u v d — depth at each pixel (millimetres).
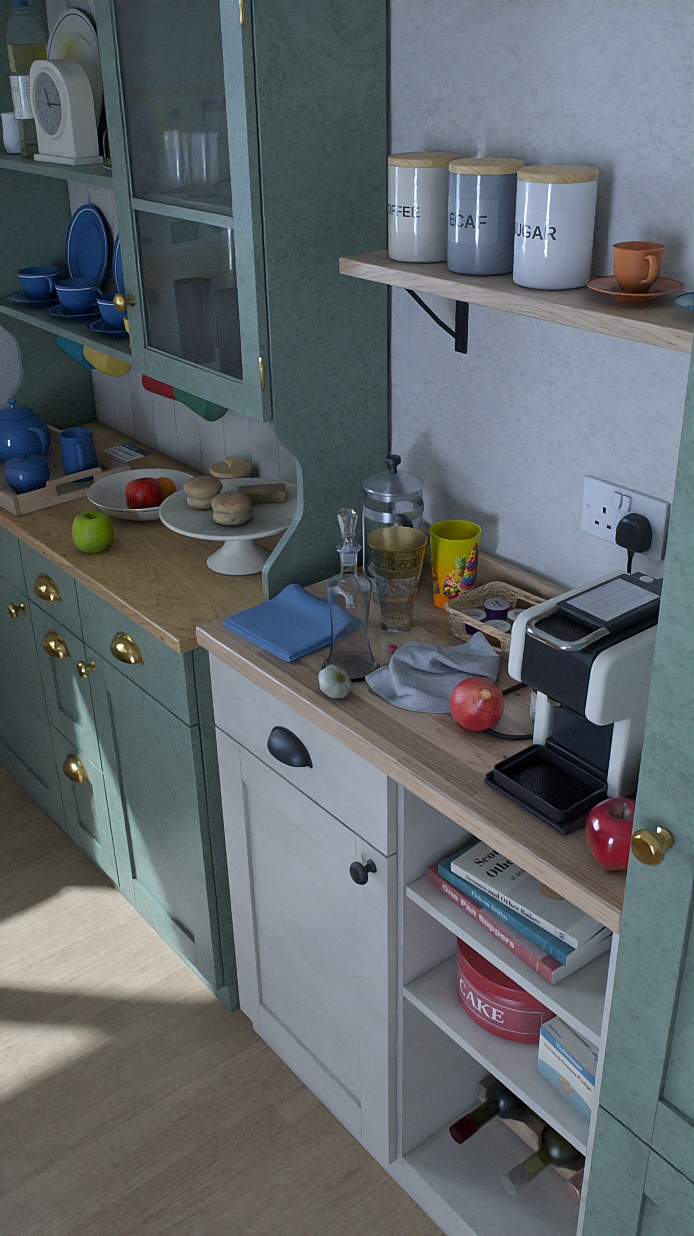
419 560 1685
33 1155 1969
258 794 1825
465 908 1528
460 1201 1776
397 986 1682
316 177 1681
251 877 1938
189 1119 2029
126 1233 1838
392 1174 1911
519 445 1737
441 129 1663
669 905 1039
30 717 2622
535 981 1421
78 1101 2067
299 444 1841
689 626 921
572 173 1372
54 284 2354
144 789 2189
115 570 2054
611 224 1480
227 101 1599
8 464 2339
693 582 904
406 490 1778
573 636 1255
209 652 1789
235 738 1810
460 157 1650
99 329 2229
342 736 1523
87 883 2594
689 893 1014
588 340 1569
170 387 2331
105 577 2029
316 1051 1957
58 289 2340
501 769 1372
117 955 2391
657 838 992
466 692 1458
